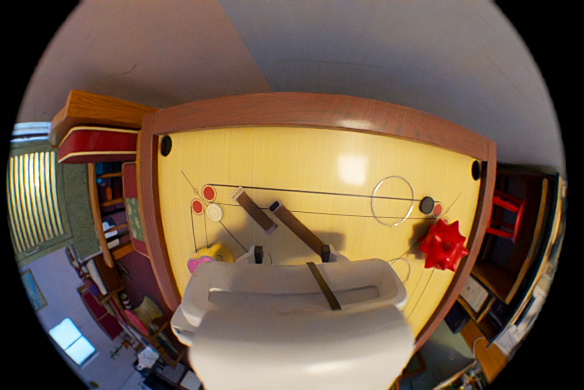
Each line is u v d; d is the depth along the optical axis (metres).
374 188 0.228
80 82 0.098
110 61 0.110
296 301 0.112
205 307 0.097
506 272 0.345
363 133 0.218
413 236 0.229
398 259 0.238
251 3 0.101
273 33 0.159
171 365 1.022
